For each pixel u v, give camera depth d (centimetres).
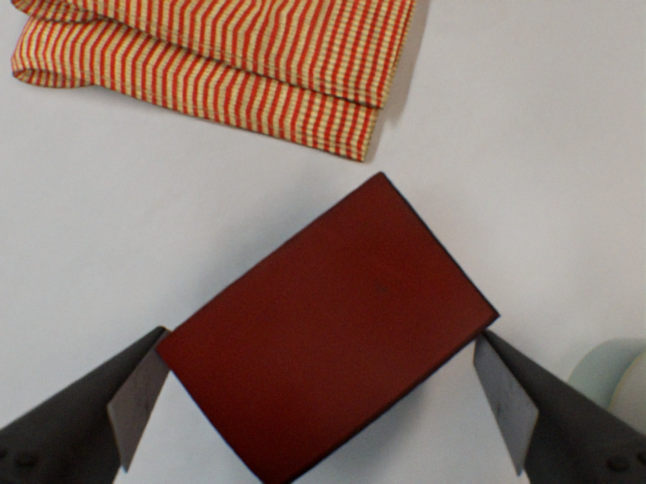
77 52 16.3
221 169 18.1
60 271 17.3
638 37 19.8
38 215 17.6
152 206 17.8
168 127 18.2
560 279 18.0
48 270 17.3
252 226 17.8
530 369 11.6
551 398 10.2
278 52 17.1
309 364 12.2
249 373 12.1
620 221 18.4
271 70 17.2
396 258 12.7
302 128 17.6
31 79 17.8
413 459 16.9
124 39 16.8
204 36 16.6
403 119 18.6
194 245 17.7
